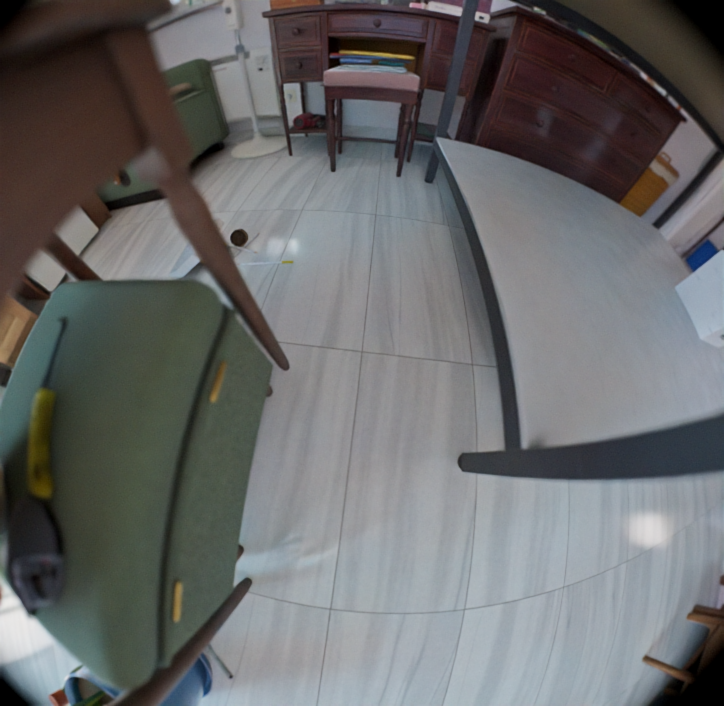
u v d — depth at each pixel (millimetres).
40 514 87
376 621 320
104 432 139
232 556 282
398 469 465
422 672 253
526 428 278
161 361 174
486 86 678
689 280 400
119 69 51
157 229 831
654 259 532
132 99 71
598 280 423
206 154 1222
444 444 487
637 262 494
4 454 109
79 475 120
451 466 466
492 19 435
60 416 139
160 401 167
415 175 1007
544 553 361
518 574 346
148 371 167
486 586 342
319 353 578
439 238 781
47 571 66
